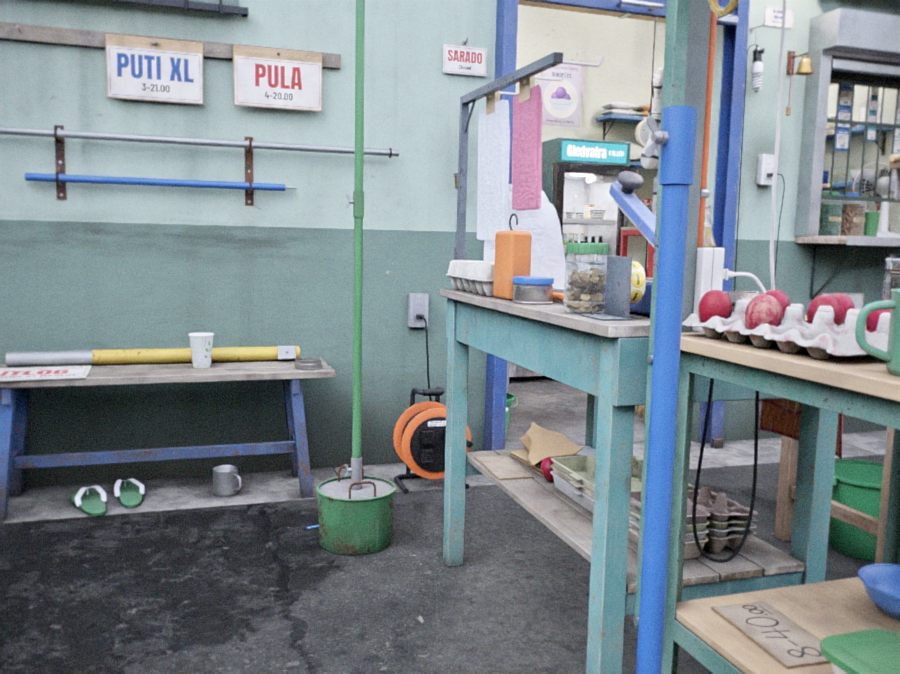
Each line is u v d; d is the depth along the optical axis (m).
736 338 1.040
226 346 2.856
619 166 4.997
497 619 1.843
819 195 3.473
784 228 3.541
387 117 2.935
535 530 2.419
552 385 4.884
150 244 2.736
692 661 1.677
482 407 3.194
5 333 2.631
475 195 3.077
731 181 3.327
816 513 1.440
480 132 2.003
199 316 2.815
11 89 2.552
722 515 1.449
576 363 1.412
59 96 2.596
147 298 2.754
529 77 1.687
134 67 2.631
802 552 1.458
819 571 1.459
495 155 1.909
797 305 1.039
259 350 2.773
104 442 2.768
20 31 2.524
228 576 2.042
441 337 3.104
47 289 2.654
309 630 1.771
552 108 5.365
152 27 2.656
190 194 2.757
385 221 2.980
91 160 2.648
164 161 2.718
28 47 2.552
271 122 2.811
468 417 3.181
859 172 4.404
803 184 3.499
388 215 2.981
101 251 2.691
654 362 0.771
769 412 1.684
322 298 2.942
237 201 2.808
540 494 1.806
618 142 4.948
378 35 2.889
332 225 2.921
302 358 2.707
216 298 2.825
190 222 2.768
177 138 2.672
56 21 2.568
